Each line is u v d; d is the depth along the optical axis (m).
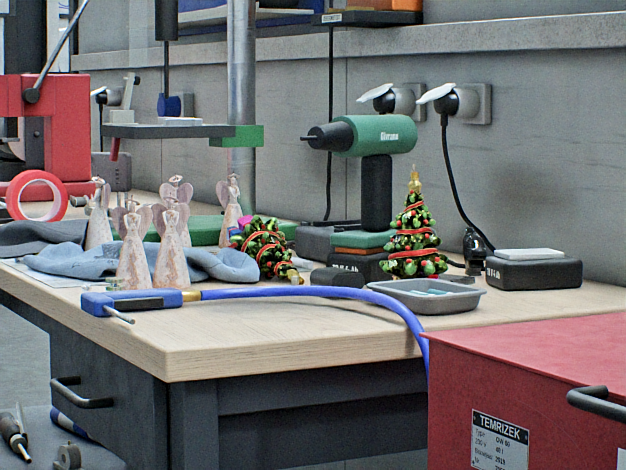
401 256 1.685
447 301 1.538
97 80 3.773
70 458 3.215
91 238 2.081
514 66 1.971
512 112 1.982
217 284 1.781
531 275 1.724
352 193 2.443
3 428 3.514
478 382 1.211
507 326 1.325
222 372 1.361
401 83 2.267
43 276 1.840
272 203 2.754
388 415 1.546
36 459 3.354
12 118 3.109
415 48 2.144
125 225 1.708
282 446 1.486
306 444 1.500
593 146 1.815
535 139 1.934
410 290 1.651
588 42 1.749
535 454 1.136
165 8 2.238
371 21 2.147
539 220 1.935
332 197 2.514
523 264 1.720
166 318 1.514
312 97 2.568
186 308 1.584
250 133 2.320
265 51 2.655
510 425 1.168
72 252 2.015
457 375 1.243
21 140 3.364
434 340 1.267
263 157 2.783
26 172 2.470
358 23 2.181
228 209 2.168
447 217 2.158
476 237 1.861
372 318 1.519
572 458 1.089
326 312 1.560
